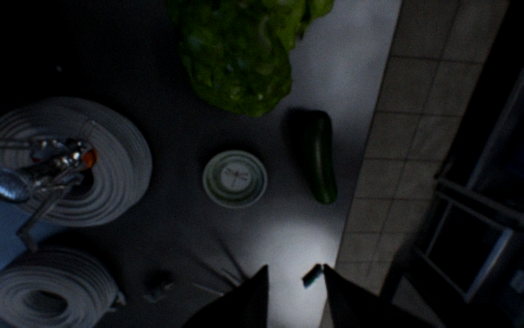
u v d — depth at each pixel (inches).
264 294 4.61
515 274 41.62
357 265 64.98
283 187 13.06
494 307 51.74
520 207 53.45
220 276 15.50
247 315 3.33
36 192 9.90
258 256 15.02
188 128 11.34
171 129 11.30
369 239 61.35
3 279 11.71
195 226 13.72
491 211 60.41
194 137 11.54
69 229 13.19
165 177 12.31
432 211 59.02
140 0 9.15
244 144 11.87
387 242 62.26
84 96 10.42
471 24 42.04
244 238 14.34
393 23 10.11
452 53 43.85
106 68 10.03
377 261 64.91
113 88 10.37
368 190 55.05
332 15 9.83
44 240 13.37
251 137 11.75
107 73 10.11
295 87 10.91
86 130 9.02
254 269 15.46
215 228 13.88
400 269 66.88
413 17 40.92
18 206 9.90
